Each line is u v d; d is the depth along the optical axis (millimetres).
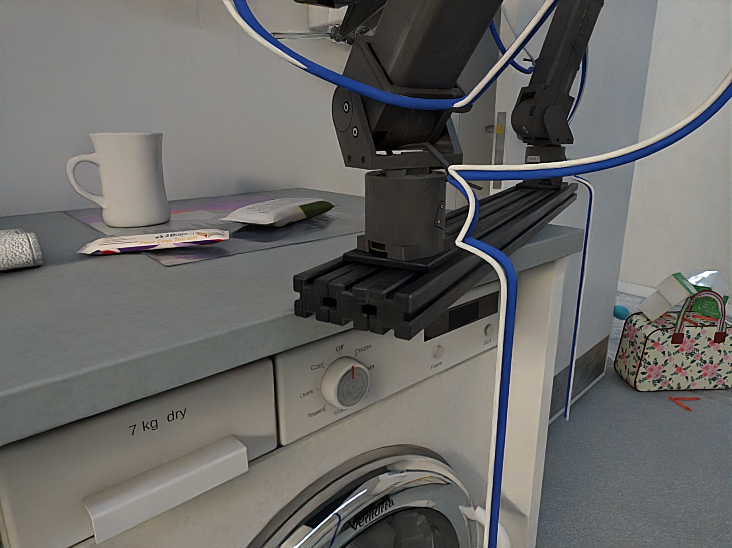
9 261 455
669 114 2856
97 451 372
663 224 2985
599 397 1985
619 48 1596
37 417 269
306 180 1119
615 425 1800
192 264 492
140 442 392
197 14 895
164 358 309
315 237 604
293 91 1052
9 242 457
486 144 1521
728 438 1724
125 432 383
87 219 730
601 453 1647
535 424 727
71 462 361
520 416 745
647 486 1497
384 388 572
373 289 316
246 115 994
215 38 924
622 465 1589
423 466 604
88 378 282
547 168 317
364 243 386
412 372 600
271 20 988
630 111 1769
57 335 325
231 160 993
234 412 444
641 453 1647
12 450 336
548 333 685
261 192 1030
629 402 1949
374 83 335
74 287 423
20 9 732
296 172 1098
